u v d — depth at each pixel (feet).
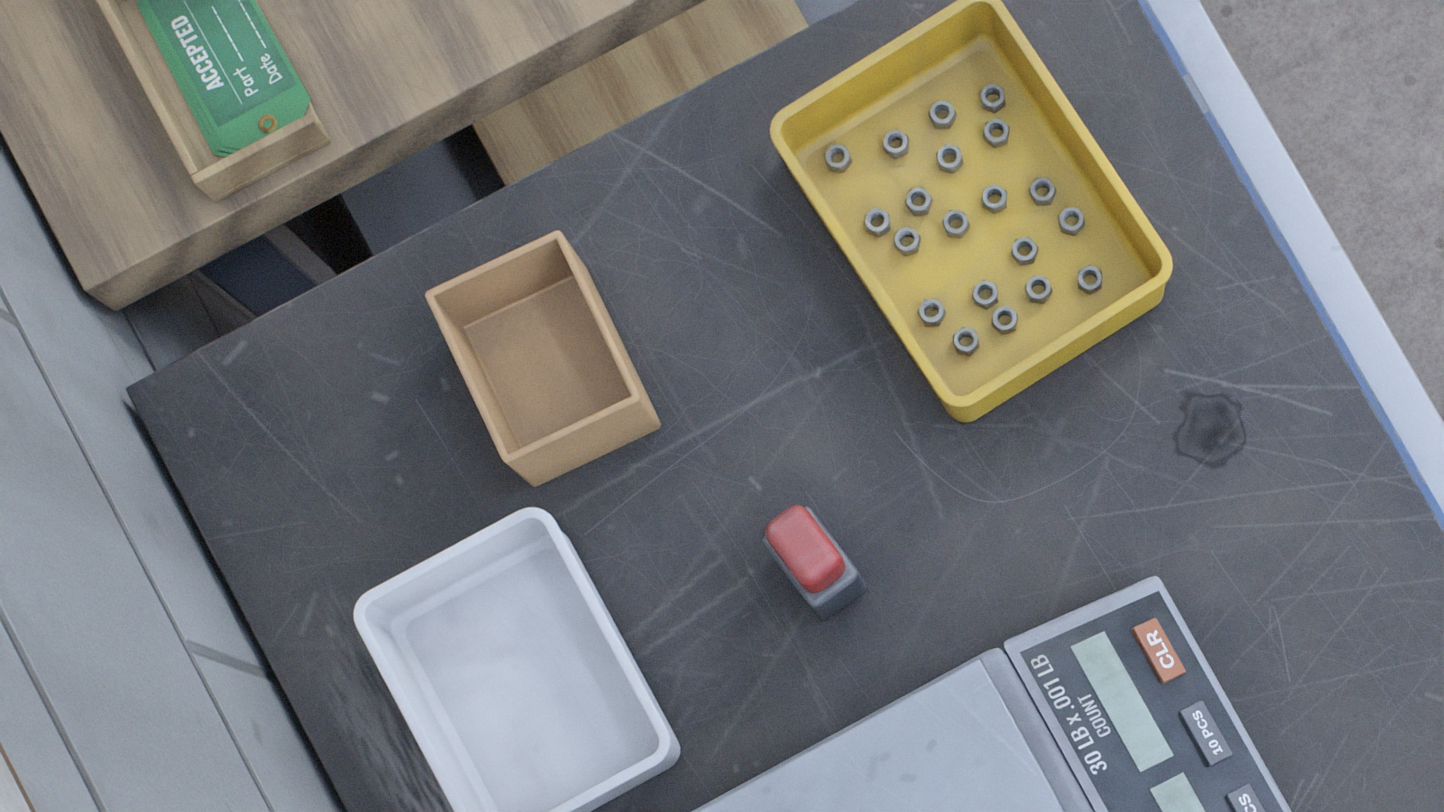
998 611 3.871
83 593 3.216
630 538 3.883
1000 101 3.913
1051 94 3.789
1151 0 4.114
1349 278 4.066
